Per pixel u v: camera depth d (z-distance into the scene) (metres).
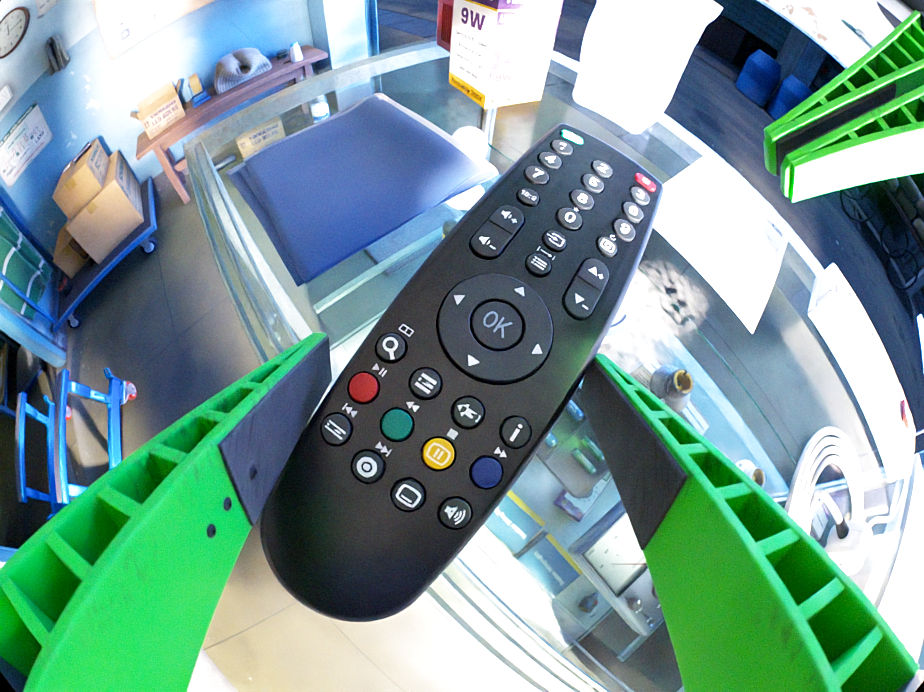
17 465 0.382
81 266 0.987
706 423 0.472
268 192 0.200
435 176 0.211
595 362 0.093
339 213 0.194
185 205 1.372
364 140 0.229
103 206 0.867
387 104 0.241
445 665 0.721
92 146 0.725
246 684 0.574
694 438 0.056
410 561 0.069
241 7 0.918
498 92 0.255
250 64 1.083
